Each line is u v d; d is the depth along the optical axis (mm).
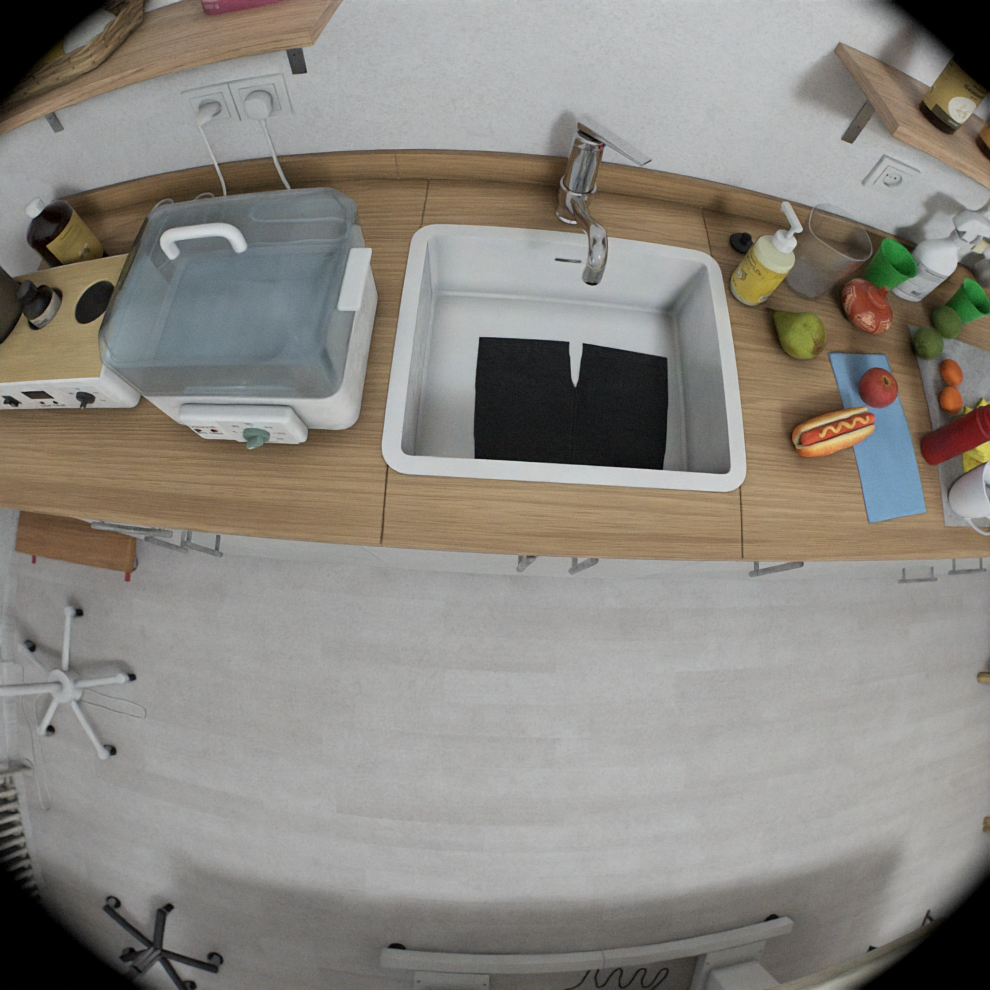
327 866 1314
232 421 601
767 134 655
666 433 899
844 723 1488
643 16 486
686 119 661
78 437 683
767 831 1392
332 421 661
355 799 1380
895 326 810
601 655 1522
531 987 1220
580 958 1196
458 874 1335
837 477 728
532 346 923
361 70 596
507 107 676
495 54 575
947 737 1472
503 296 946
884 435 749
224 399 593
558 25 518
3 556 1387
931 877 1306
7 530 1415
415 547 680
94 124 585
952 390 742
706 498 709
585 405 902
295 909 1260
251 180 789
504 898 1318
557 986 1223
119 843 1251
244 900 1250
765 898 1322
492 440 880
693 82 586
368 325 699
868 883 1320
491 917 1298
